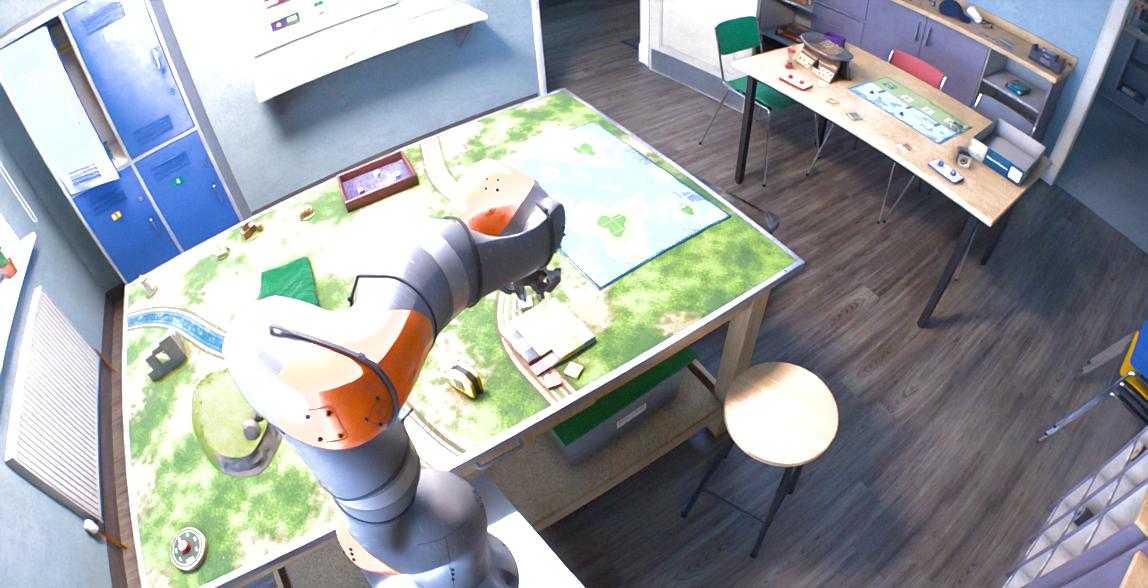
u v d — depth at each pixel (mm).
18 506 1241
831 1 3713
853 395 2198
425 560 794
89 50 1676
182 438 1164
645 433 1903
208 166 2386
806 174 3218
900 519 1809
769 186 3157
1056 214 2959
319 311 542
